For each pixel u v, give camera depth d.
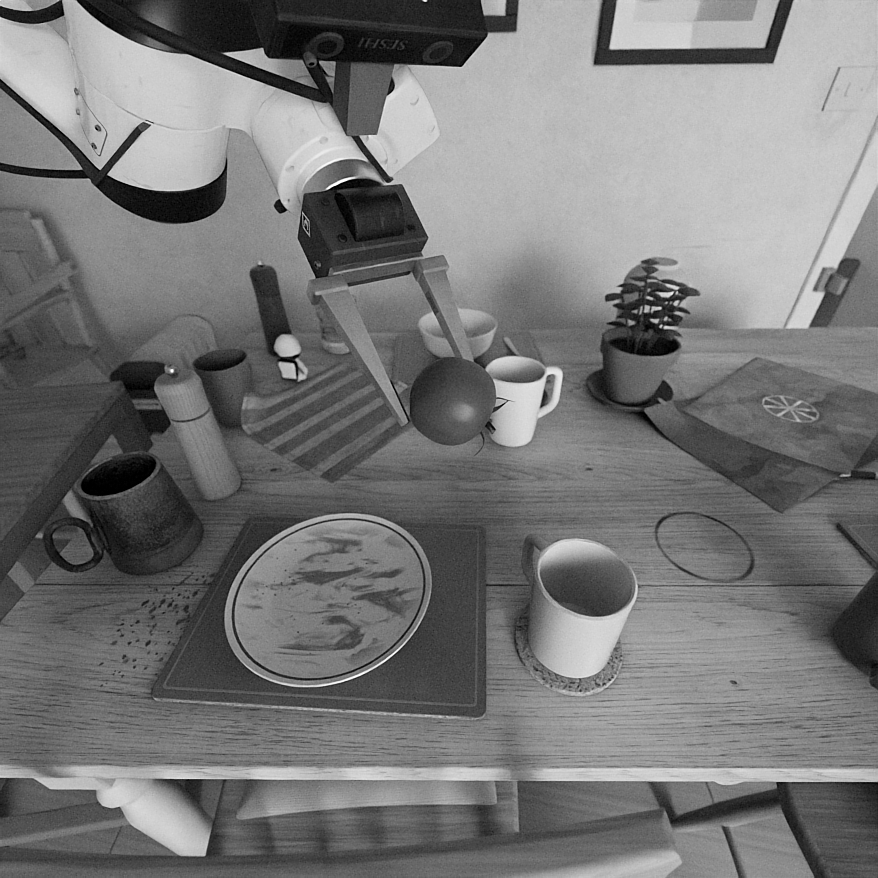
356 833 0.561
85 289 1.444
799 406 0.758
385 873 0.196
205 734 0.377
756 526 0.553
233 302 1.464
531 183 1.257
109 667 0.422
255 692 0.397
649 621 0.454
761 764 0.356
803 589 0.482
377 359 0.322
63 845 0.904
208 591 0.480
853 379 0.833
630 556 0.519
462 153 1.217
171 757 0.364
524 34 1.075
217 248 1.366
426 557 0.487
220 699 0.393
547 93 1.140
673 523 0.558
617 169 1.235
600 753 0.363
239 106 0.327
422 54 0.265
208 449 0.557
